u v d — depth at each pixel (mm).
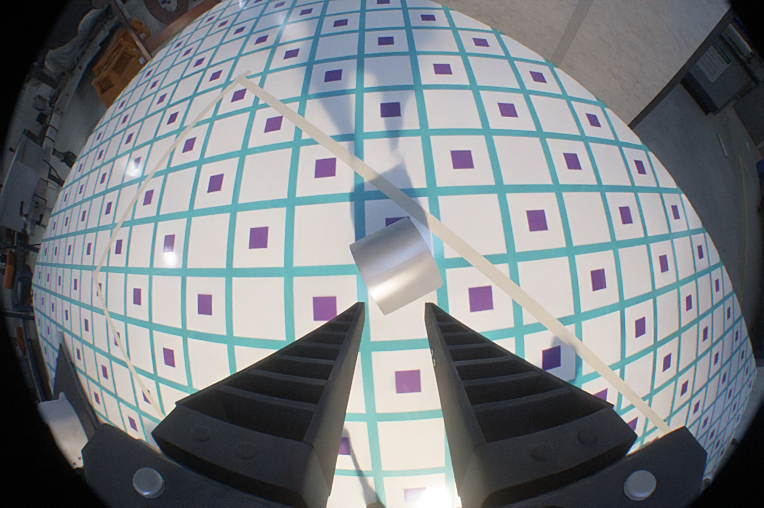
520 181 275
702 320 216
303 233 263
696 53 215
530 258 253
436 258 255
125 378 207
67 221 278
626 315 232
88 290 240
